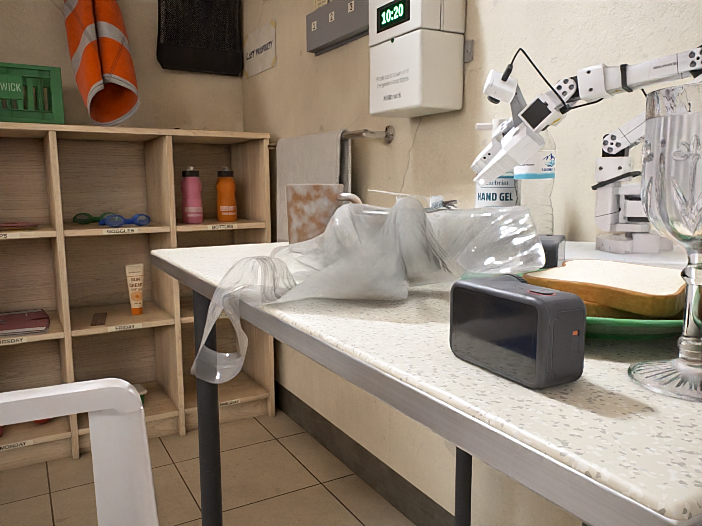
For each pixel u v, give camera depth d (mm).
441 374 305
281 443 1902
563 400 268
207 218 2245
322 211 797
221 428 2020
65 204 2023
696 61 629
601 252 696
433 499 1376
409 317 432
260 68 2095
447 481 1323
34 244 1992
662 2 818
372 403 1589
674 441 227
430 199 862
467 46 1154
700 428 239
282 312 451
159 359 2170
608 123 903
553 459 221
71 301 2070
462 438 266
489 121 1124
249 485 1642
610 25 889
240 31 2210
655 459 212
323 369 1838
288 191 811
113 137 1917
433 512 1380
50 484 1659
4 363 1992
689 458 213
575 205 966
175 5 2075
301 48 1806
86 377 2125
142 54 2094
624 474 201
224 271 657
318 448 1865
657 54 829
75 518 1491
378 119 1460
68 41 1806
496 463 248
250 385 2179
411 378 302
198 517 1489
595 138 925
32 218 1980
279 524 1456
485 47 1120
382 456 1563
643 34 845
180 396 1942
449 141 1230
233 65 2218
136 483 732
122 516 733
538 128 723
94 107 1836
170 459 1799
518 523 1137
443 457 1330
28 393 634
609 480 201
